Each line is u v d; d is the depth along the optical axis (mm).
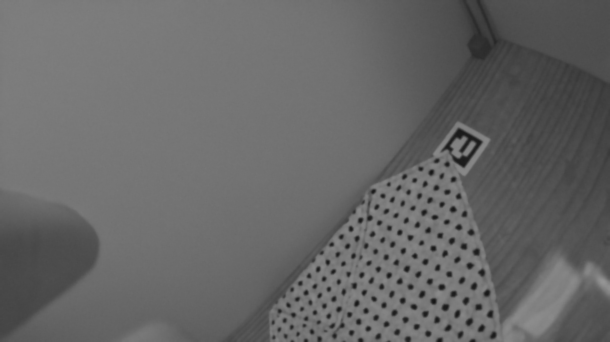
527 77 432
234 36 358
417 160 546
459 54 532
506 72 471
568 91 356
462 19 491
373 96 496
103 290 447
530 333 272
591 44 268
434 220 466
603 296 207
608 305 194
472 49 522
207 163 431
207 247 503
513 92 447
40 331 410
